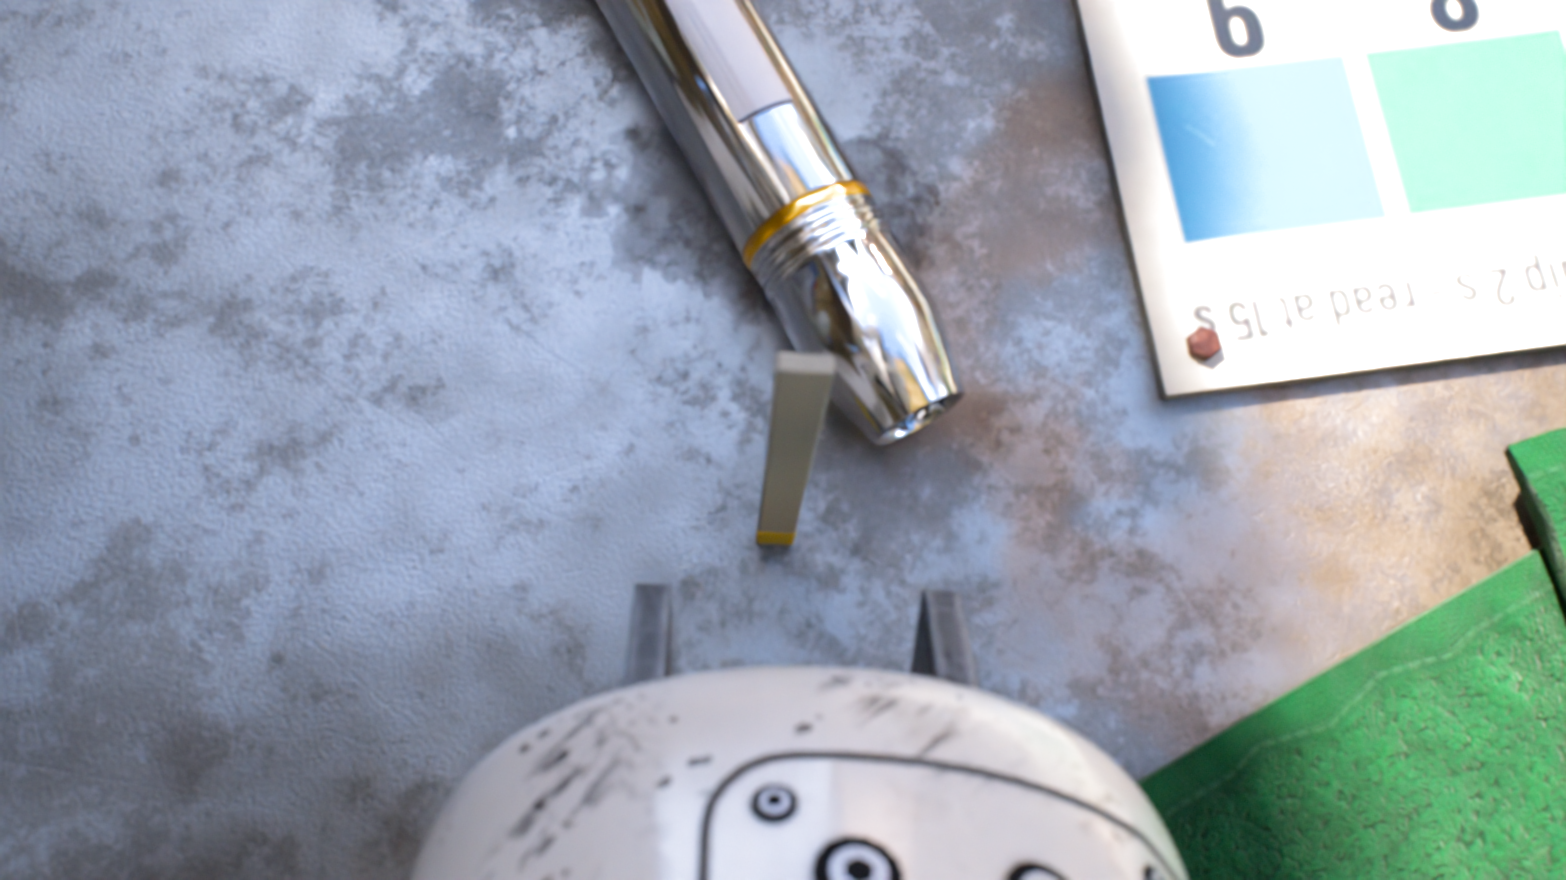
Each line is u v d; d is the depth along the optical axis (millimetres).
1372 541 238
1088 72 257
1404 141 255
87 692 217
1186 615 232
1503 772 224
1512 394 247
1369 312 245
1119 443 239
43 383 230
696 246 244
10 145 240
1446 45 261
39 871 210
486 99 249
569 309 239
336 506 227
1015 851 113
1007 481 236
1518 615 232
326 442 230
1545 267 250
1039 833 115
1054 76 258
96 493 225
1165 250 246
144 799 213
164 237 238
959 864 110
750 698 123
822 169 224
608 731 122
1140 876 119
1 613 219
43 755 214
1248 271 246
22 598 220
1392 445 243
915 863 109
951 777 117
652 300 241
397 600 224
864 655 226
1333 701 226
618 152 248
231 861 212
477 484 230
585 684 222
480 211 243
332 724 218
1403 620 234
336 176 243
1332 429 243
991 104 256
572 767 120
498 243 242
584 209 244
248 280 237
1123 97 253
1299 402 244
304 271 238
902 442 237
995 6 261
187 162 242
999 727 125
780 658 225
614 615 226
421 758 218
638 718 123
